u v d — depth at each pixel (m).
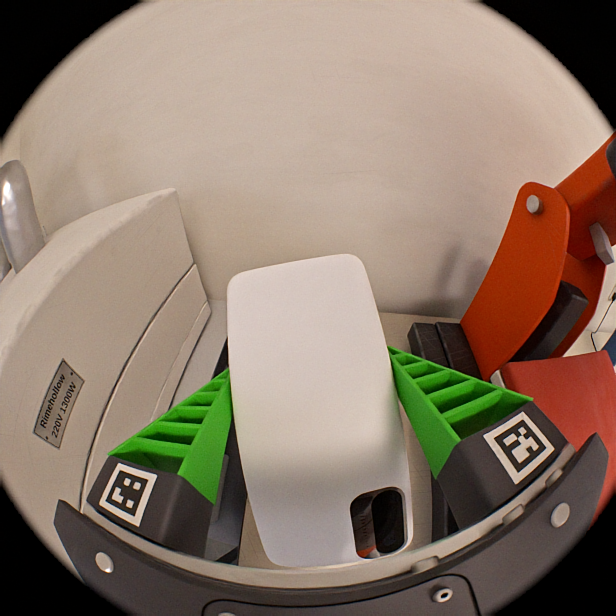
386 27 0.083
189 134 0.216
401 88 0.159
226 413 0.079
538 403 0.090
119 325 0.156
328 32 0.105
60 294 0.084
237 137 0.227
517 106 0.105
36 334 0.060
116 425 0.136
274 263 0.372
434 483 0.169
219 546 0.495
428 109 0.173
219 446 0.066
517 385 0.105
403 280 0.373
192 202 0.296
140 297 0.185
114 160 0.218
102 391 0.127
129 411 0.159
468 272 0.341
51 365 0.073
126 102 0.142
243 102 0.190
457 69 0.107
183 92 0.162
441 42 0.077
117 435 0.134
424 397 0.061
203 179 0.270
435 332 0.306
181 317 0.270
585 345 0.312
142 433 0.054
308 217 0.311
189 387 0.276
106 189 0.255
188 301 0.286
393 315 0.395
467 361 0.259
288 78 0.166
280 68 0.153
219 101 0.184
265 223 0.321
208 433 0.061
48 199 0.219
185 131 0.211
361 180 0.264
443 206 0.270
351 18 0.079
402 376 0.077
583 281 0.144
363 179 0.263
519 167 0.183
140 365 0.186
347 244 0.337
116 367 0.149
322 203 0.294
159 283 0.216
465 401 0.063
